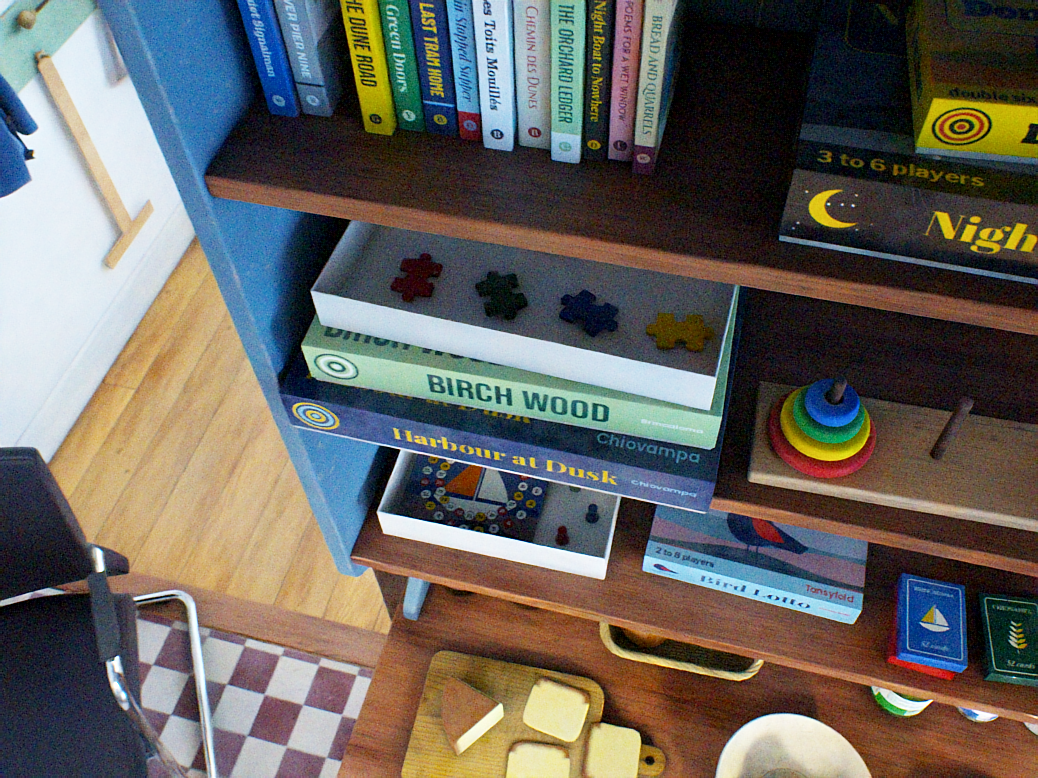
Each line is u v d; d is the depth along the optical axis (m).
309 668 2.362
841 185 0.548
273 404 0.866
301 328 0.859
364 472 1.110
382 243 0.848
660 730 1.392
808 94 0.588
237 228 0.712
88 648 1.928
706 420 0.736
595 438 0.780
